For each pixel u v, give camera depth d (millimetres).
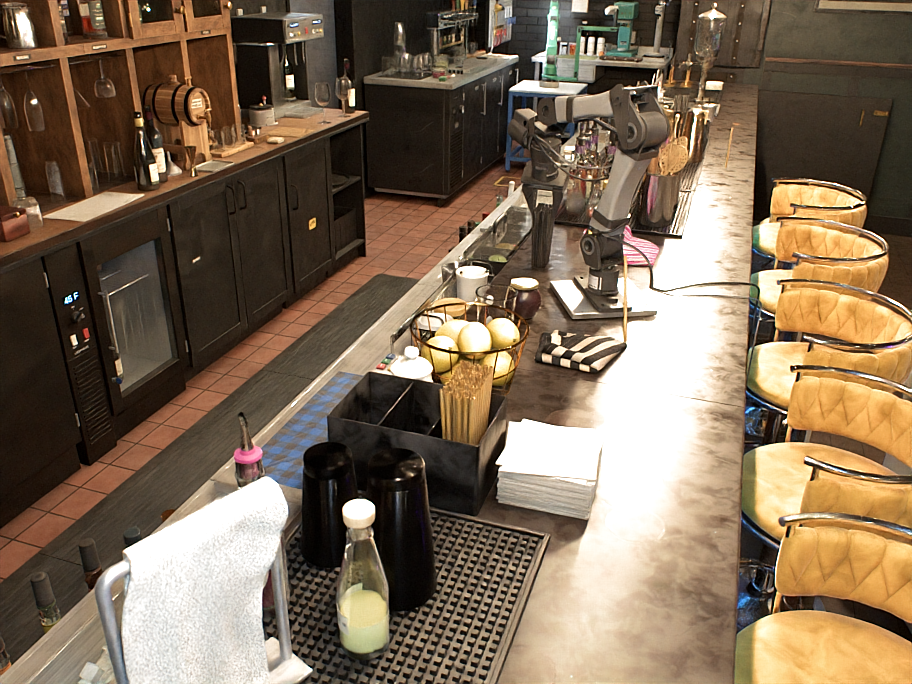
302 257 4288
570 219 2259
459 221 5792
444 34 7348
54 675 1231
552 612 926
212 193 3436
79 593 2409
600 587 963
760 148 5665
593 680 840
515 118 1803
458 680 829
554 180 1822
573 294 1749
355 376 2040
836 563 1253
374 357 2140
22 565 2518
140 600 658
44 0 2728
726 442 1254
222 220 3545
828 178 5570
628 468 1187
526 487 1085
